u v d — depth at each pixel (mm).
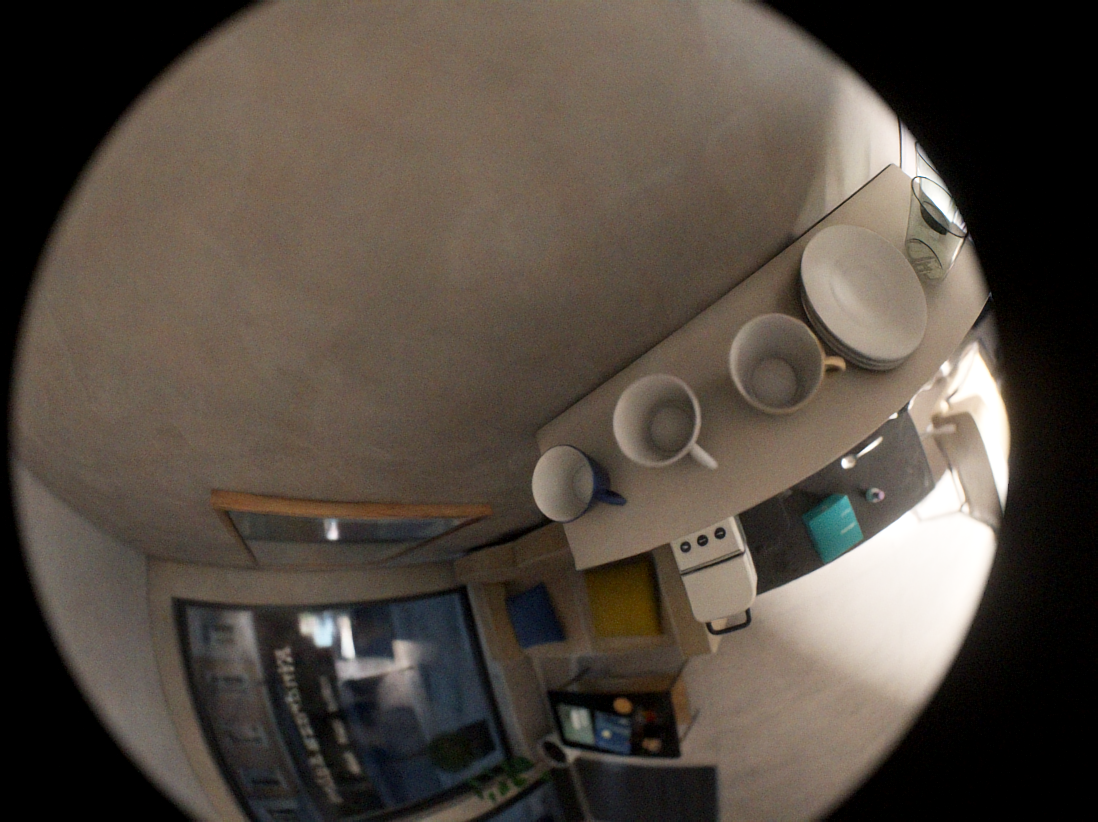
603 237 173
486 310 214
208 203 70
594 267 196
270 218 101
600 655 1565
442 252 161
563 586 1437
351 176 101
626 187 138
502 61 63
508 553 1283
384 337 209
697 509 242
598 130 103
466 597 1953
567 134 105
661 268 204
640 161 120
